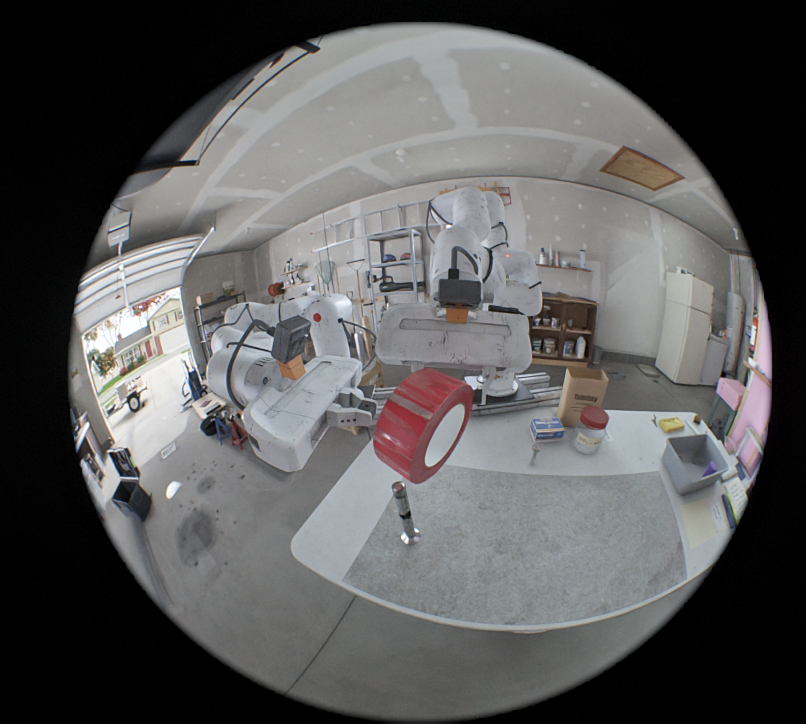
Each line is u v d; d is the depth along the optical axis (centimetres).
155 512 55.2
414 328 28.7
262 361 23.7
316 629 39.5
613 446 41.1
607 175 120.8
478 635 39.9
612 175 115.0
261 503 103.5
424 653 33.9
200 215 130.8
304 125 77.0
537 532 28.1
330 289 375.0
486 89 52.7
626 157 67.3
